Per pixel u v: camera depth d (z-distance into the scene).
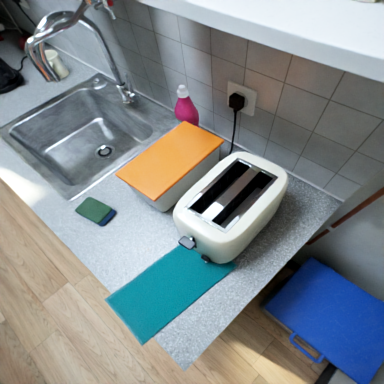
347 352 0.814
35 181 0.828
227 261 0.611
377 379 0.904
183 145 0.681
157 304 0.598
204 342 0.552
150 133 0.965
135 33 0.732
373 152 0.512
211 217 0.499
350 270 1.015
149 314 0.587
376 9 0.256
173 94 0.850
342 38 0.238
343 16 0.256
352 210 0.677
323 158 0.617
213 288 0.608
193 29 0.576
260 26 0.268
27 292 1.533
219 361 1.268
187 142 0.685
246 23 0.276
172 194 0.673
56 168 1.066
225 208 0.521
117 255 0.672
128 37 0.771
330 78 0.454
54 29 0.597
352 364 0.798
